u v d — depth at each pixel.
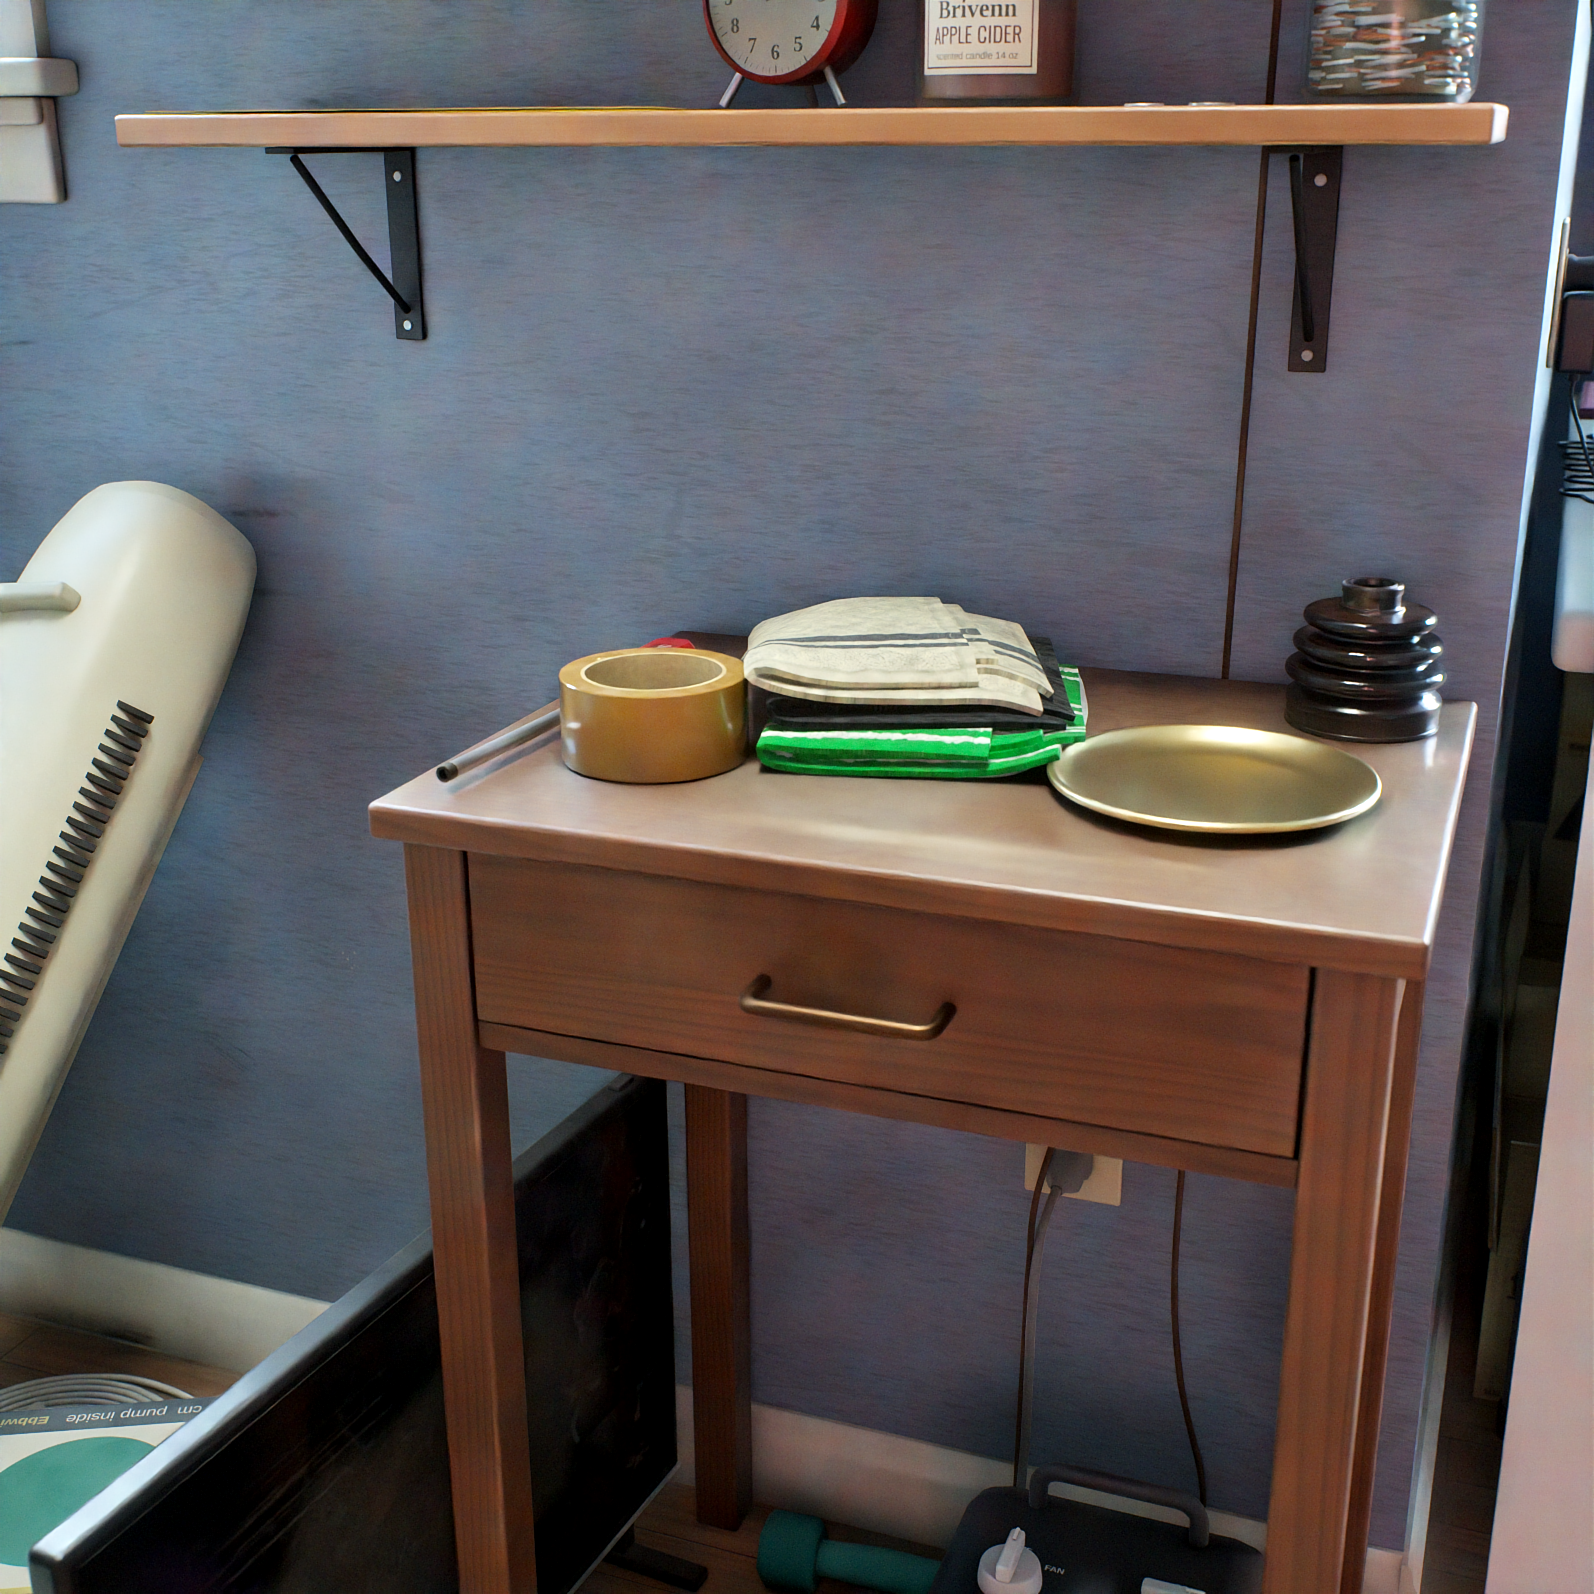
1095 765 1.065
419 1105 1.606
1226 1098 0.911
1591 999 1.347
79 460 1.531
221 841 1.596
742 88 1.254
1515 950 2.167
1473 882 1.241
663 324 1.322
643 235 1.308
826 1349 1.533
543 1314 1.344
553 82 1.298
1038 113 1.028
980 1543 1.197
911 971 0.951
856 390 1.288
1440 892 0.903
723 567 1.361
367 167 1.366
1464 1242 1.949
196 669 1.391
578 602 1.411
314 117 1.179
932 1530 1.532
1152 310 1.205
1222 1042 0.904
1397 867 0.924
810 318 1.284
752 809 1.008
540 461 1.387
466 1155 1.083
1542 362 1.340
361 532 1.458
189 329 1.458
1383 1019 0.871
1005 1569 1.140
